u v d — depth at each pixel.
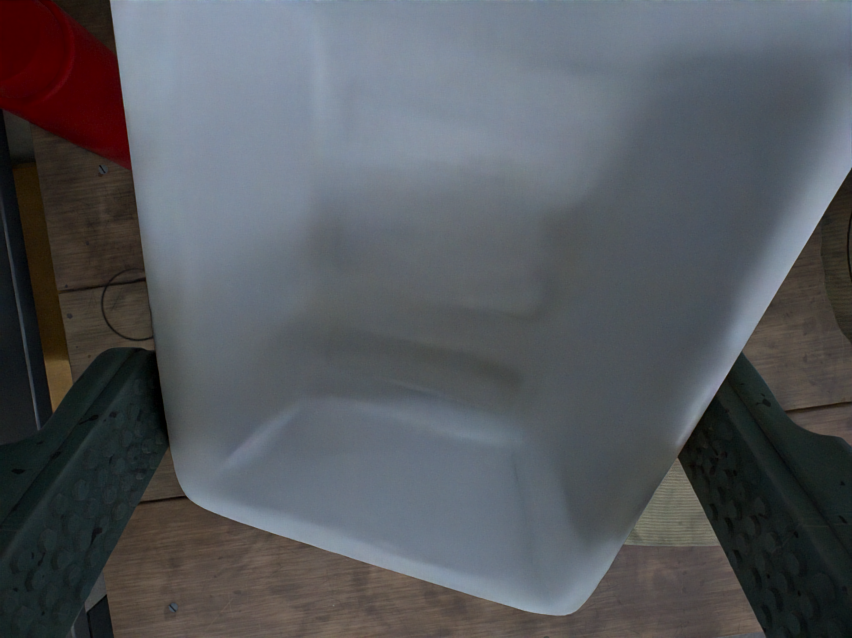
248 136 0.082
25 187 0.985
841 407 0.414
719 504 0.086
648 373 0.078
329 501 0.112
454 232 0.098
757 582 0.076
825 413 0.414
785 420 0.082
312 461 0.116
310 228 0.102
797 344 0.412
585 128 0.083
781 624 0.071
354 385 0.122
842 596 0.060
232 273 0.092
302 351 0.117
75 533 0.079
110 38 0.402
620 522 0.087
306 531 0.110
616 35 0.067
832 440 0.077
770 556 0.073
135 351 0.102
